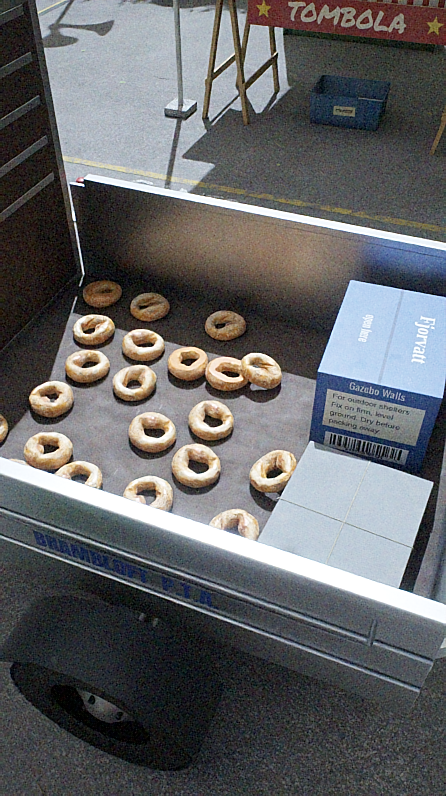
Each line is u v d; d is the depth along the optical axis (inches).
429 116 155.69
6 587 69.85
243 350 73.48
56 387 67.62
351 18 127.94
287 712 60.94
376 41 190.44
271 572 40.19
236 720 60.45
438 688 62.49
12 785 56.75
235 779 57.06
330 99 147.79
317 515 53.16
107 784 56.79
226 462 62.17
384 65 179.50
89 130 150.24
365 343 59.49
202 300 79.61
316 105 149.68
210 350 73.48
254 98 163.43
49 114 69.43
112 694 45.51
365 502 54.06
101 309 78.71
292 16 131.51
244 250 72.77
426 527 57.09
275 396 68.38
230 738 59.37
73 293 80.96
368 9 125.92
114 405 67.45
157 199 72.44
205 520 57.59
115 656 47.17
